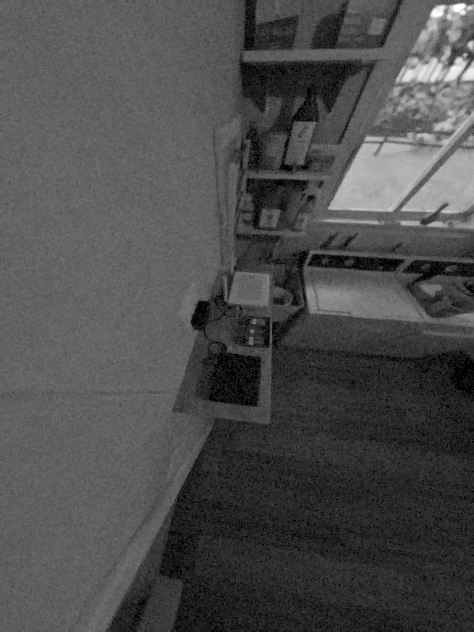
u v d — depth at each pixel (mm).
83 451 156
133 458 247
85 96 114
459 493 1179
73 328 130
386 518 1111
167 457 401
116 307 170
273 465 1270
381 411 1482
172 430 408
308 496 1172
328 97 651
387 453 1310
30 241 97
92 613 186
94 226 134
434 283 1157
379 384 1619
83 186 121
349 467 1262
